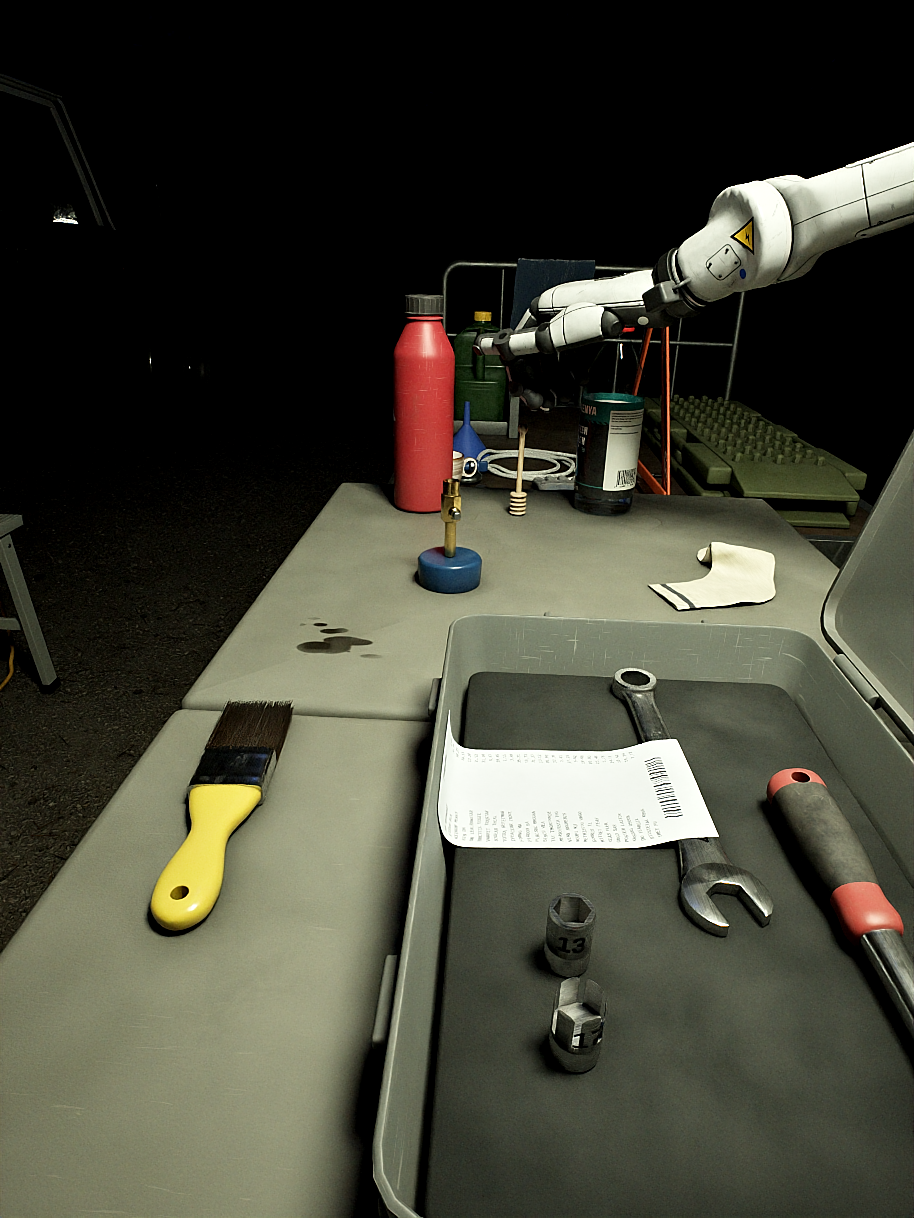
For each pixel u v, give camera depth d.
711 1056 0.265
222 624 2.348
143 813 0.422
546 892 0.336
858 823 0.382
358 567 0.770
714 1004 0.285
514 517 0.934
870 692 0.421
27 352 3.231
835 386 6.383
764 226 0.606
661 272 0.698
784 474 1.387
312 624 0.648
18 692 1.950
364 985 0.324
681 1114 0.246
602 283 0.740
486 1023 0.276
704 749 0.440
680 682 0.511
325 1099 0.278
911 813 0.361
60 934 0.343
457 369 2.036
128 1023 0.303
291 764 0.468
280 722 0.484
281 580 0.735
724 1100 0.250
